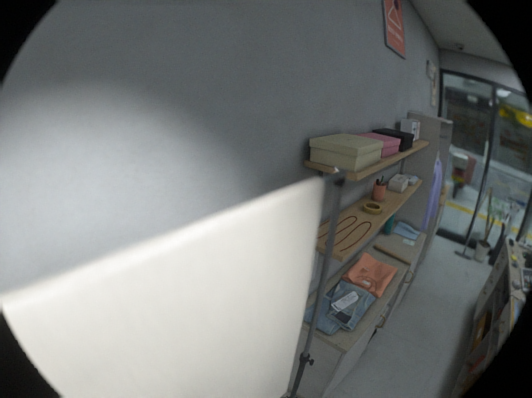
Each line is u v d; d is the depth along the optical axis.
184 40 0.496
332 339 1.045
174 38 0.477
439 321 1.923
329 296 1.315
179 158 0.595
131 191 0.530
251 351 0.493
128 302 0.260
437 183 2.111
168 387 0.341
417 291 2.411
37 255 0.383
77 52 0.338
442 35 2.033
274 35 0.666
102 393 0.247
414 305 2.218
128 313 0.263
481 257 2.642
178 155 0.591
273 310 0.491
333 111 0.988
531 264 1.090
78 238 0.458
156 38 0.448
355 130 1.165
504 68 1.868
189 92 0.557
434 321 1.943
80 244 0.464
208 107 0.606
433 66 2.364
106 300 0.236
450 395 1.080
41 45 0.269
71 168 0.413
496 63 1.950
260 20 0.613
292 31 0.708
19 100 0.279
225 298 0.381
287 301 0.520
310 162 0.914
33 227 0.369
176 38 0.480
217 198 0.713
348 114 1.079
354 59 1.004
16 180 0.320
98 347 0.233
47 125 0.347
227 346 0.430
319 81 0.873
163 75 0.496
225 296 0.379
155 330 0.302
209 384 0.433
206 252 0.327
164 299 0.299
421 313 2.090
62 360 0.193
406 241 1.810
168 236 0.293
